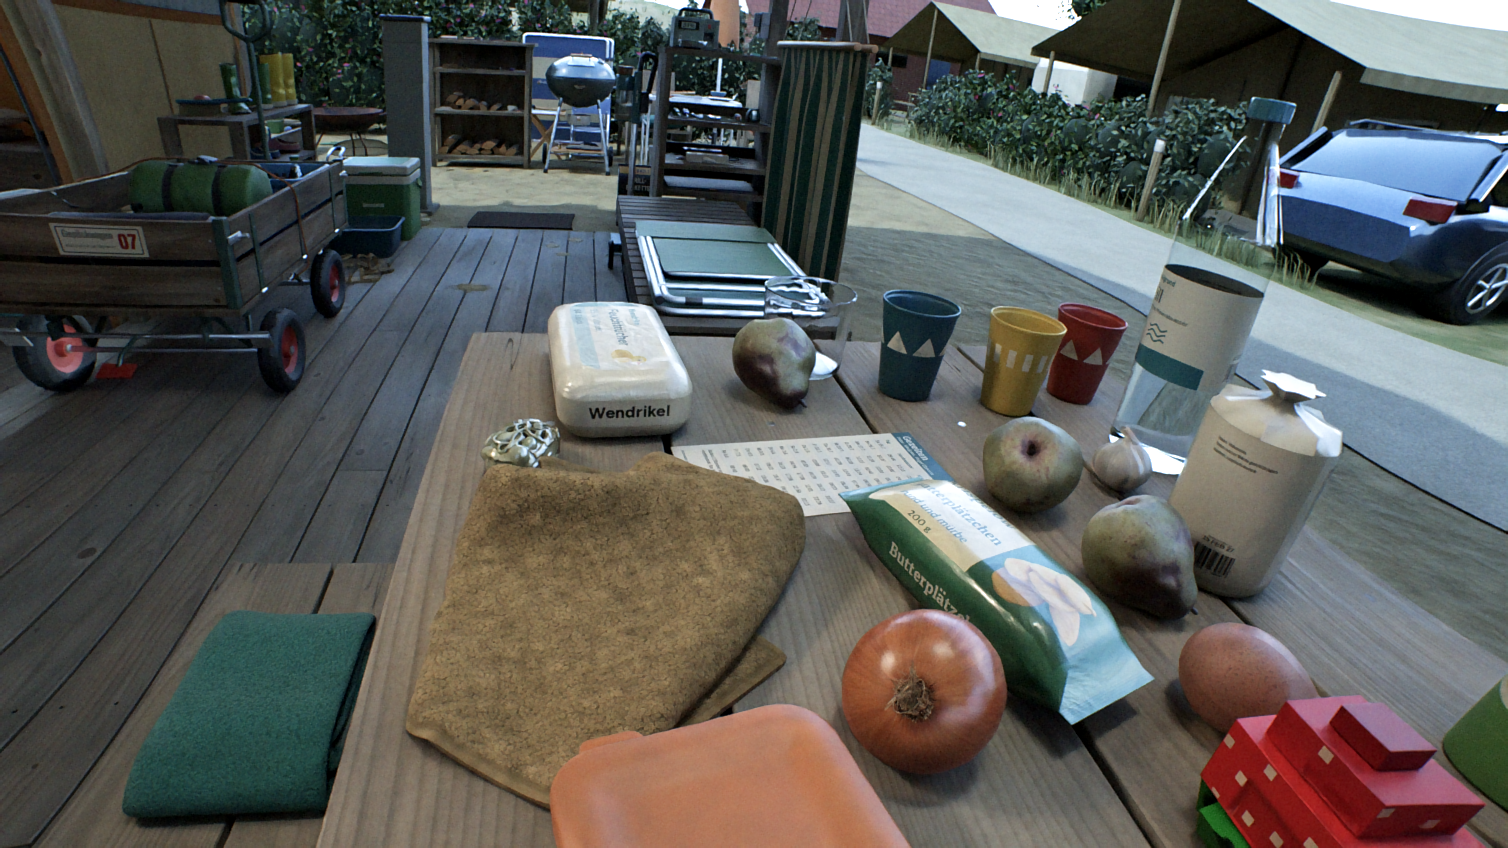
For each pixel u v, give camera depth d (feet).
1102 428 2.282
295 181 7.342
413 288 9.915
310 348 7.833
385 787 0.931
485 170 18.586
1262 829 0.875
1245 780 0.906
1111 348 2.315
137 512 4.952
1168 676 1.290
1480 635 5.407
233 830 1.721
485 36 23.464
